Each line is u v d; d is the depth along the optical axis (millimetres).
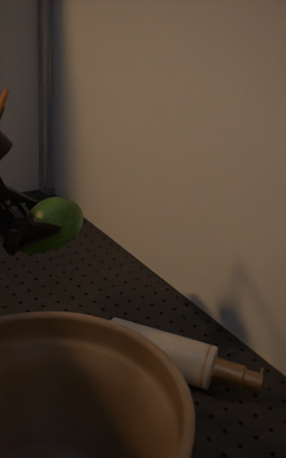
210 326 885
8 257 1019
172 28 855
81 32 1063
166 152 921
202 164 855
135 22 925
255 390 731
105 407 647
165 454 551
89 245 1084
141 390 625
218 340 856
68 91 1144
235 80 770
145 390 621
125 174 1032
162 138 923
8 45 1134
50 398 660
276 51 707
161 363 605
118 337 647
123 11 946
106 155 1073
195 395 748
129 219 1049
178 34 846
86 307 902
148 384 619
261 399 754
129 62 958
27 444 642
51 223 762
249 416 725
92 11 1020
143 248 1029
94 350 661
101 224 1138
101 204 1123
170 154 913
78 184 1185
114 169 1059
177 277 961
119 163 1041
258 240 789
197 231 894
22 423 648
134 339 633
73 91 1128
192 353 739
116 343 651
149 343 624
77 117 1135
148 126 948
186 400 552
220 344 848
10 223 695
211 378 742
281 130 722
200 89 828
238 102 772
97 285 961
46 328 663
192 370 734
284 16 690
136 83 953
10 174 1245
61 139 1208
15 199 804
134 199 1023
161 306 922
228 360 817
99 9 1001
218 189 836
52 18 1140
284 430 711
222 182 826
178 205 921
